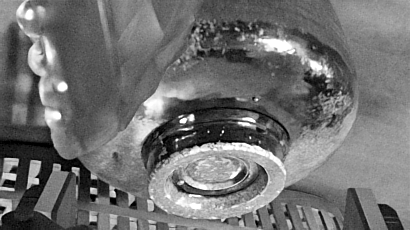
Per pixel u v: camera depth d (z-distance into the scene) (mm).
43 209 258
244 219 472
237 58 334
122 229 434
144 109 346
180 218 454
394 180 508
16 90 417
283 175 358
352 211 279
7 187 476
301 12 348
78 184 443
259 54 335
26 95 420
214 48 332
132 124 352
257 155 345
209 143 341
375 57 418
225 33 332
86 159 379
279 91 345
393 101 447
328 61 349
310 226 488
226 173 367
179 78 336
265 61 336
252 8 338
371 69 425
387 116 457
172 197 368
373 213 268
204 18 333
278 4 344
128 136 358
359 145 476
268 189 366
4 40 388
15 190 425
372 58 418
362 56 416
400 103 449
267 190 367
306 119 359
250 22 334
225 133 344
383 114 455
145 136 357
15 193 423
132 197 492
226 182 373
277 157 353
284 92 346
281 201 492
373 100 445
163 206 370
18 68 404
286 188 505
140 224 441
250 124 349
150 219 445
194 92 340
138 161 371
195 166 361
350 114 372
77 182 479
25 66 404
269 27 336
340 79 355
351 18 395
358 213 268
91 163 380
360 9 390
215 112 346
